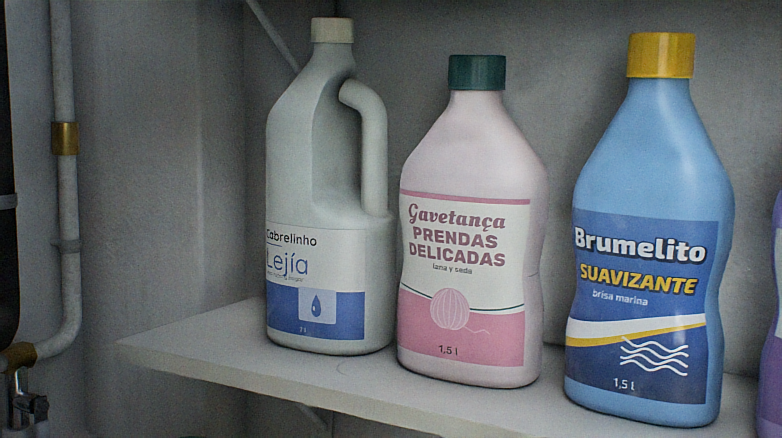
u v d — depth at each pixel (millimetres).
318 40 823
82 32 1051
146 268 1049
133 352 860
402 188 779
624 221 673
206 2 974
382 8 937
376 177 826
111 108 1044
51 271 1069
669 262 661
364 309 826
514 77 875
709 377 672
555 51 851
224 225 1032
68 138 990
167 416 1062
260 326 928
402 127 943
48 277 1066
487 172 729
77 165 1084
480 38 887
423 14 915
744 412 716
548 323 890
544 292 888
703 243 652
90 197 1080
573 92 848
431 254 763
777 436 638
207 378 817
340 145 858
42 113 1038
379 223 825
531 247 742
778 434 637
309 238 822
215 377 812
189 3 966
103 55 1039
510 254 736
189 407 1043
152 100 1011
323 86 814
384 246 834
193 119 985
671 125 658
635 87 675
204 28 975
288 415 1069
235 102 1029
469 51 895
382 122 821
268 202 850
